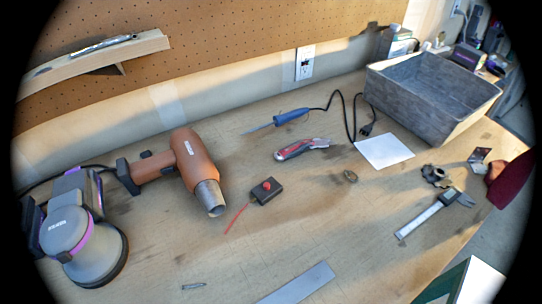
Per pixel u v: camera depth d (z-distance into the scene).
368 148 0.581
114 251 0.361
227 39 0.543
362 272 0.374
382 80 0.632
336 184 0.503
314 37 0.670
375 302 0.340
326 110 0.698
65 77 0.328
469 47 0.773
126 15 0.403
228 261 0.389
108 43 0.383
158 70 0.505
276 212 0.456
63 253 0.276
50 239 0.283
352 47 0.808
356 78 0.842
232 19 0.518
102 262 0.341
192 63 0.536
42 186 0.492
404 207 0.460
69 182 0.383
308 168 0.536
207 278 0.369
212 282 0.364
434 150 0.577
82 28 0.373
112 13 0.387
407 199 0.474
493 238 1.279
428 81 0.814
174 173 0.526
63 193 0.365
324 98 0.745
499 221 1.359
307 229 0.430
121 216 0.446
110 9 0.381
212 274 0.373
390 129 0.635
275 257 0.394
